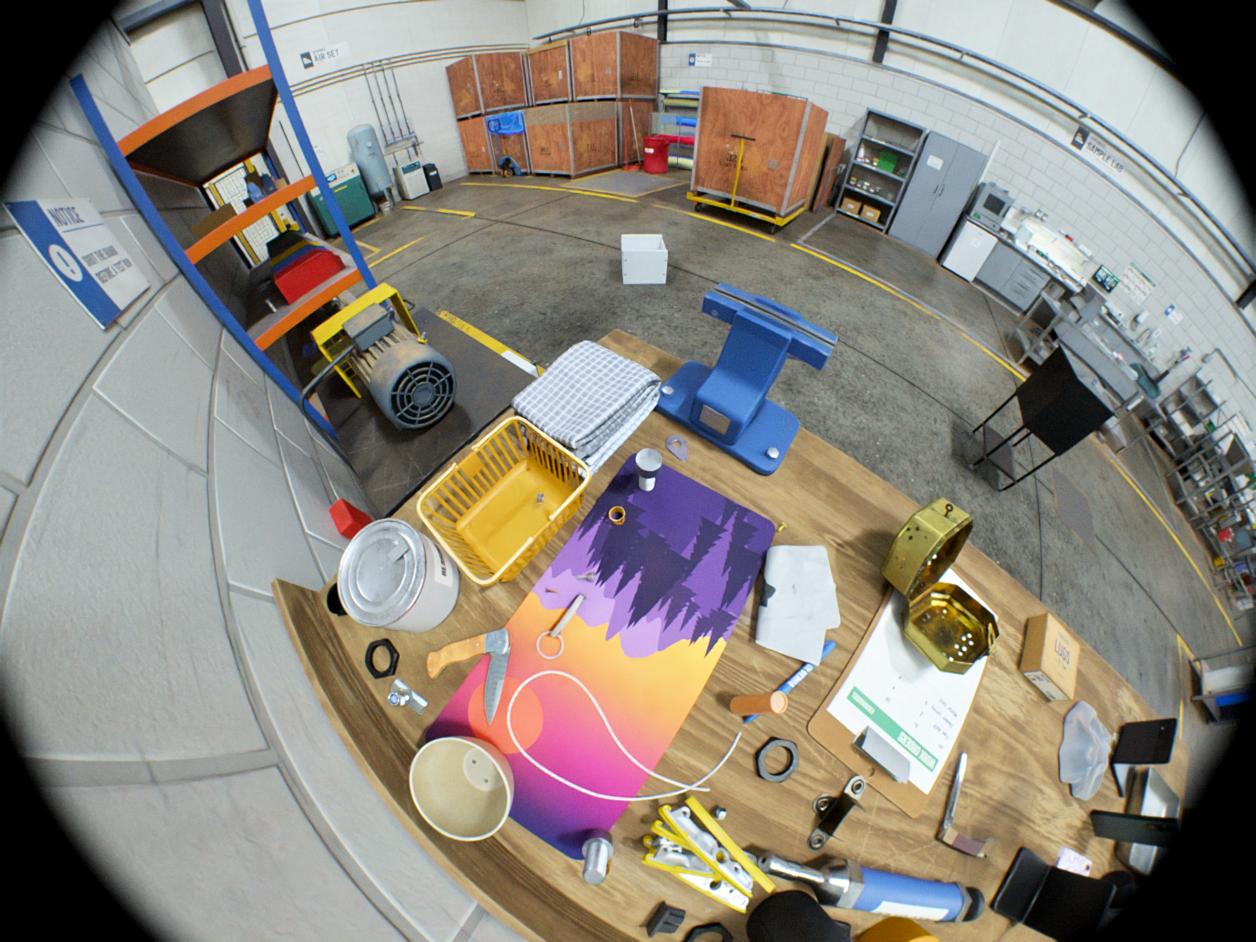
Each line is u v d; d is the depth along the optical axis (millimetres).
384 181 4400
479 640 308
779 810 212
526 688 292
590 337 2004
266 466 446
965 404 1733
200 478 242
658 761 254
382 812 153
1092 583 885
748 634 325
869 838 171
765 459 434
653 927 135
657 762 250
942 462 1464
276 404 686
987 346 2221
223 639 153
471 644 305
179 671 93
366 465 638
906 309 2415
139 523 120
